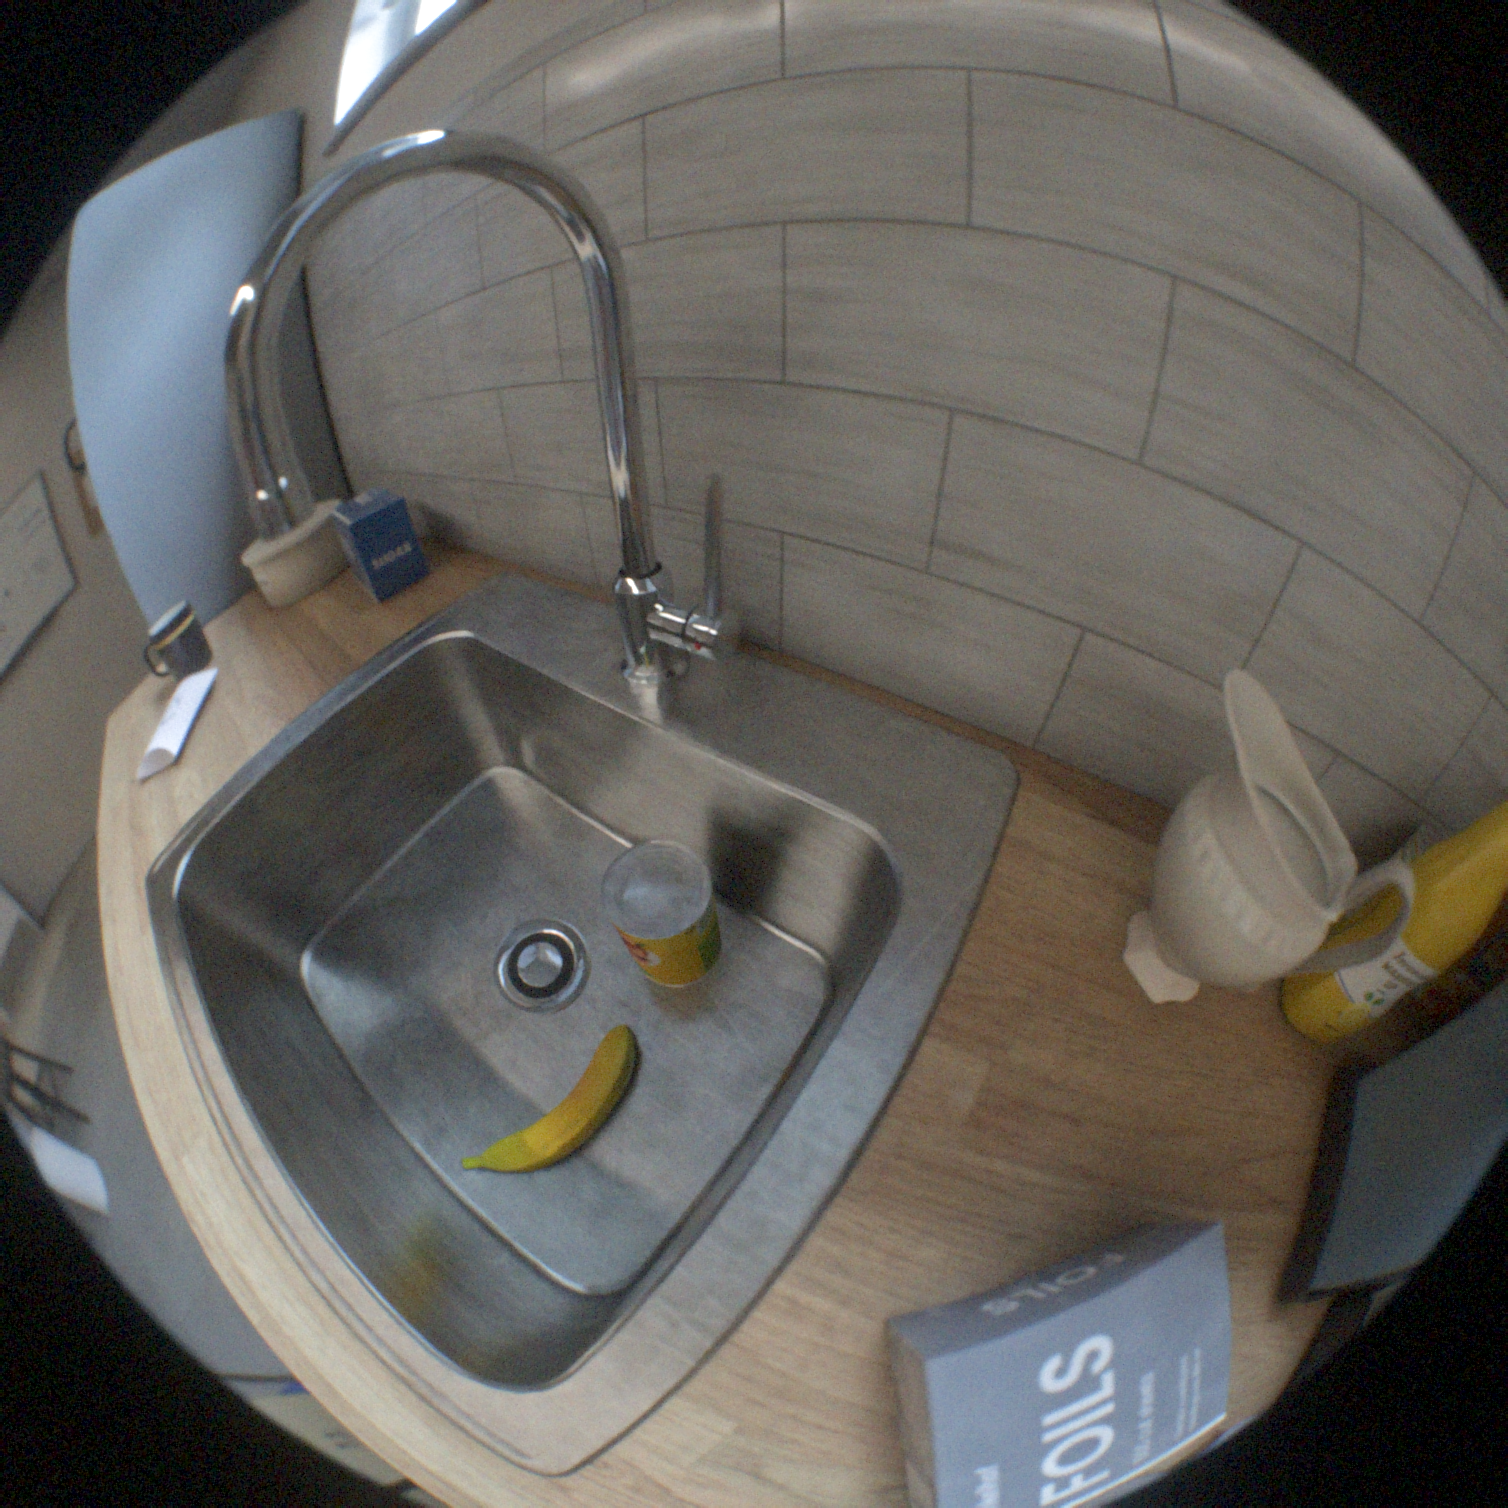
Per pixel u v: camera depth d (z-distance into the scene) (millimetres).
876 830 289
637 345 296
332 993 340
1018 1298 96
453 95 166
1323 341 91
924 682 352
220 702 383
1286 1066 149
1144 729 273
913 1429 51
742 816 354
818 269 212
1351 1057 130
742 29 105
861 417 261
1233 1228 93
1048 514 238
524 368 354
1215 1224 76
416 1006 349
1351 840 199
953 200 155
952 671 333
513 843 478
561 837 485
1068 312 167
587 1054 339
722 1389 85
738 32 107
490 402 399
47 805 746
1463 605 86
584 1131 277
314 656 432
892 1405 73
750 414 294
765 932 419
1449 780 123
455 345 372
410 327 383
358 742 395
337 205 77
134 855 230
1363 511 121
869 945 298
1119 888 253
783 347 254
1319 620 167
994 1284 115
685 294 256
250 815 304
